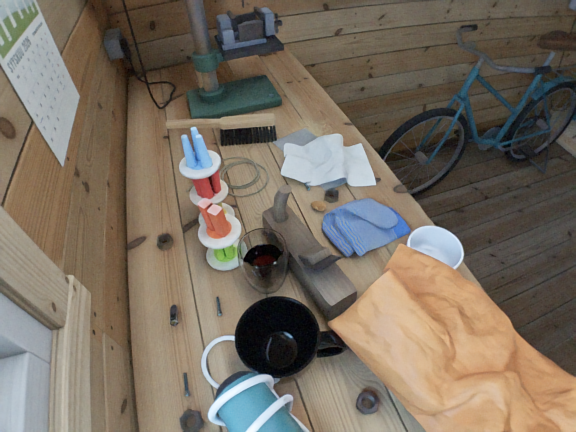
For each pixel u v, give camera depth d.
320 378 0.520
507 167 2.111
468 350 0.445
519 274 1.590
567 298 1.482
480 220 1.830
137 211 0.775
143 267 0.672
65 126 0.539
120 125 0.963
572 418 0.382
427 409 0.399
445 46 1.661
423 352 0.412
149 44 1.232
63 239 0.441
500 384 0.382
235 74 1.205
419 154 1.738
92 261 0.522
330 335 0.490
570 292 1.501
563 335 1.365
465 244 1.729
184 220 0.751
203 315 0.599
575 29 1.829
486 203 1.911
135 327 0.587
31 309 0.322
